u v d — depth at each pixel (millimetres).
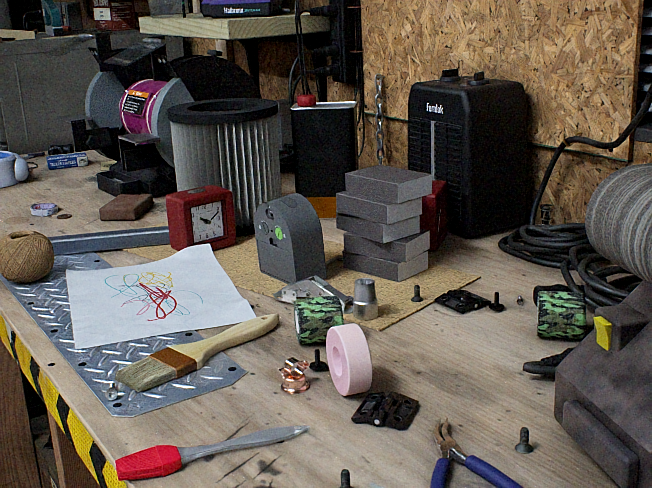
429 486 667
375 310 988
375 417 755
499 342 918
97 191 1691
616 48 1132
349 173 1131
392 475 684
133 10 2355
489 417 765
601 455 637
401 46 1526
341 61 1661
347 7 1628
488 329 953
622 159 1161
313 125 1373
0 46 2032
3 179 1757
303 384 832
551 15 1216
